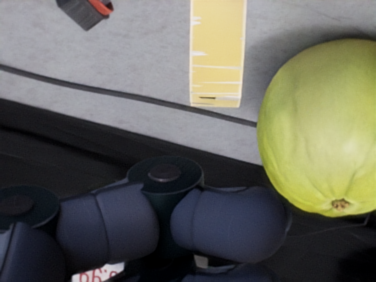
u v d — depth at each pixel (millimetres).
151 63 545
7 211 169
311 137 472
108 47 532
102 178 593
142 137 619
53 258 162
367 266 656
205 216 173
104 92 570
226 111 590
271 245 172
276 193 178
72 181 583
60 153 587
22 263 155
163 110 592
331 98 469
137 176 180
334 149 469
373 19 497
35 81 568
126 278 181
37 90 577
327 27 506
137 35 520
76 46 532
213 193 175
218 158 638
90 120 608
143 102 585
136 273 182
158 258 185
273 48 526
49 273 158
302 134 475
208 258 602
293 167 482
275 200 175
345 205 494
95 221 171
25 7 501
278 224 172
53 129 592
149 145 618
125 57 540
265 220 170
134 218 173
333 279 638
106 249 173
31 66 553
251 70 547
